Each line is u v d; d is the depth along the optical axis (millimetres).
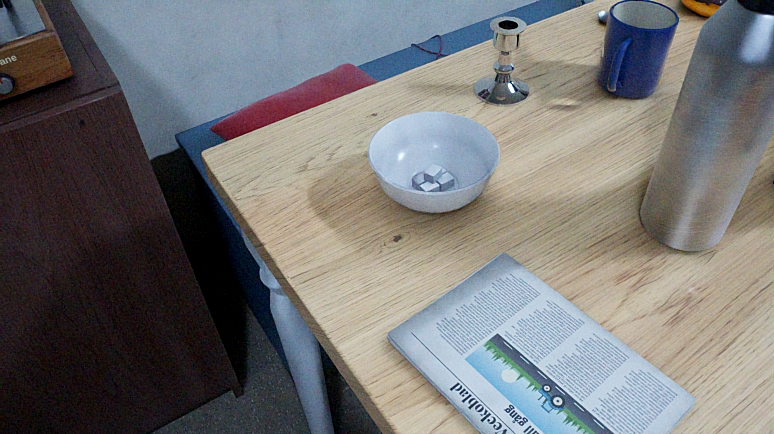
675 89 757
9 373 900
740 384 466
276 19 1282
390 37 1481
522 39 857
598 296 533
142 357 1042
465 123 638
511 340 496
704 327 506
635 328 508
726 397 459
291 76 1388
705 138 483
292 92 1189
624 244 576
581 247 575
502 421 447
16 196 749
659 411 446
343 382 1323
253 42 1283
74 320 913
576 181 641
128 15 1106
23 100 740
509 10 1654
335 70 1262
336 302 539
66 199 791
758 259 556
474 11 1584
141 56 1165
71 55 815
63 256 838
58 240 819
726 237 577
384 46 1487
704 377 472
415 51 1409
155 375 1087
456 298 529
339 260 574
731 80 443
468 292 534
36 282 837
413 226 603
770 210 600
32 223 783
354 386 505
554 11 1530
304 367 949
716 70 448
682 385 468
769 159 656
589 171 652
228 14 1215
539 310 517
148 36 1150
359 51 1454
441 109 742
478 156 635
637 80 722
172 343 1063
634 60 704
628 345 497
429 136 657
